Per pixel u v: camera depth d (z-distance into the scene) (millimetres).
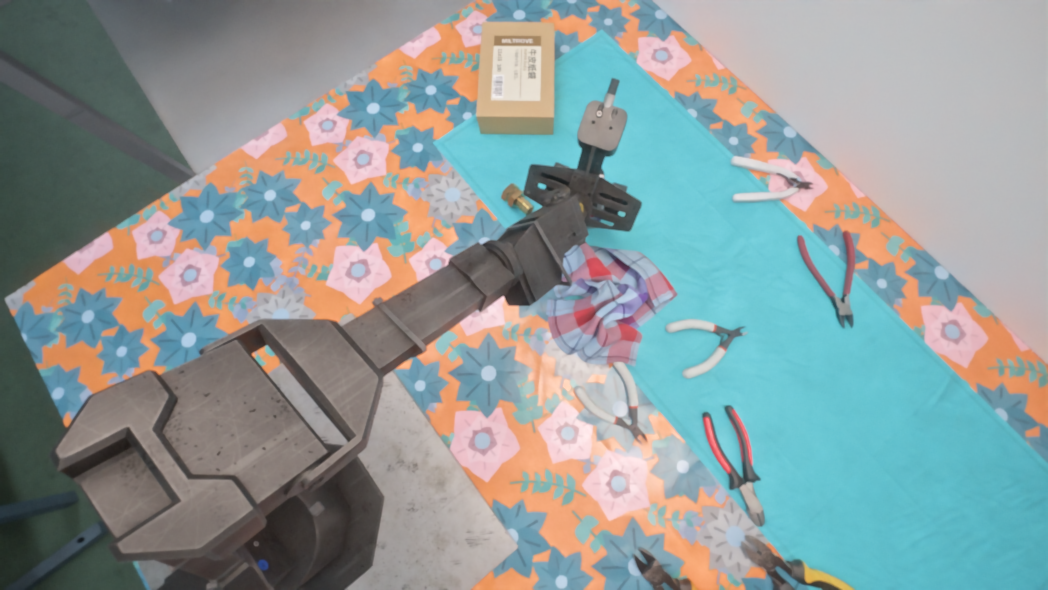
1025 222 485
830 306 588
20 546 1240
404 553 505
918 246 611
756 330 580
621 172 641
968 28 419
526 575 506
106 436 174
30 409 1339
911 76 486
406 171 642
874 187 612
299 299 592
